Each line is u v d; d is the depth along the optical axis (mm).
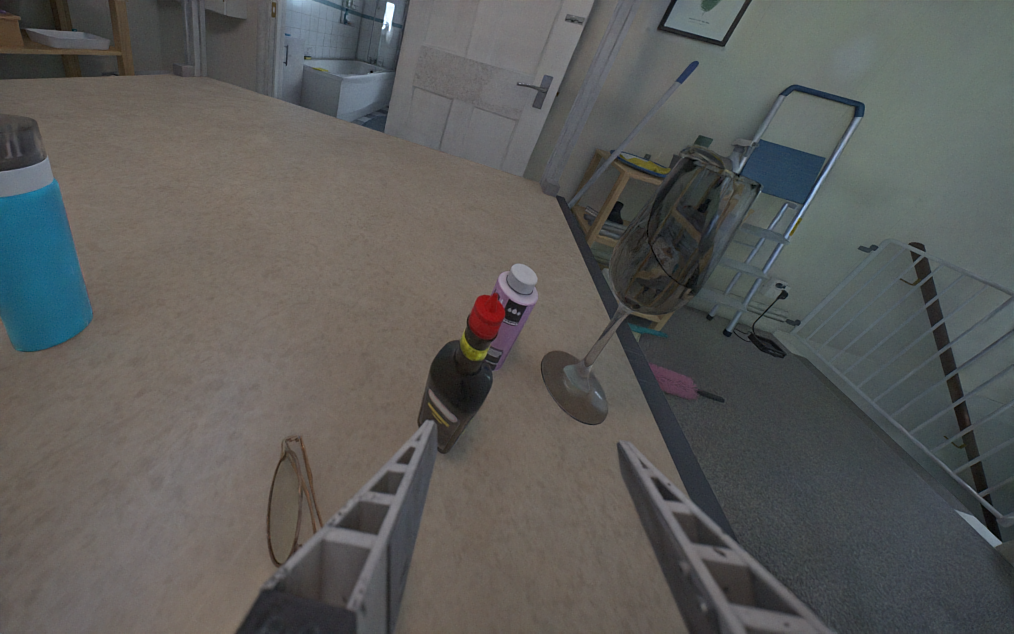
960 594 820
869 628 712
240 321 282
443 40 1375
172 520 170
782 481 971
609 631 174
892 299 1546
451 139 1479
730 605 60
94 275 285
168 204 397
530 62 1261
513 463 236
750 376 1359
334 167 621
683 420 1075
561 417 278
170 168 470
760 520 855
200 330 265
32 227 193
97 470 179
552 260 516
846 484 1018
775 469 1001
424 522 195
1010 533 1919
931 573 847
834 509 935
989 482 1818
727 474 946
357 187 570
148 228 352
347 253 401
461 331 336
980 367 1589
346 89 2861
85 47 1182
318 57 3382
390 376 272
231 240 369
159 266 311
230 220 400
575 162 1583
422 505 99
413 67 1453
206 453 197
